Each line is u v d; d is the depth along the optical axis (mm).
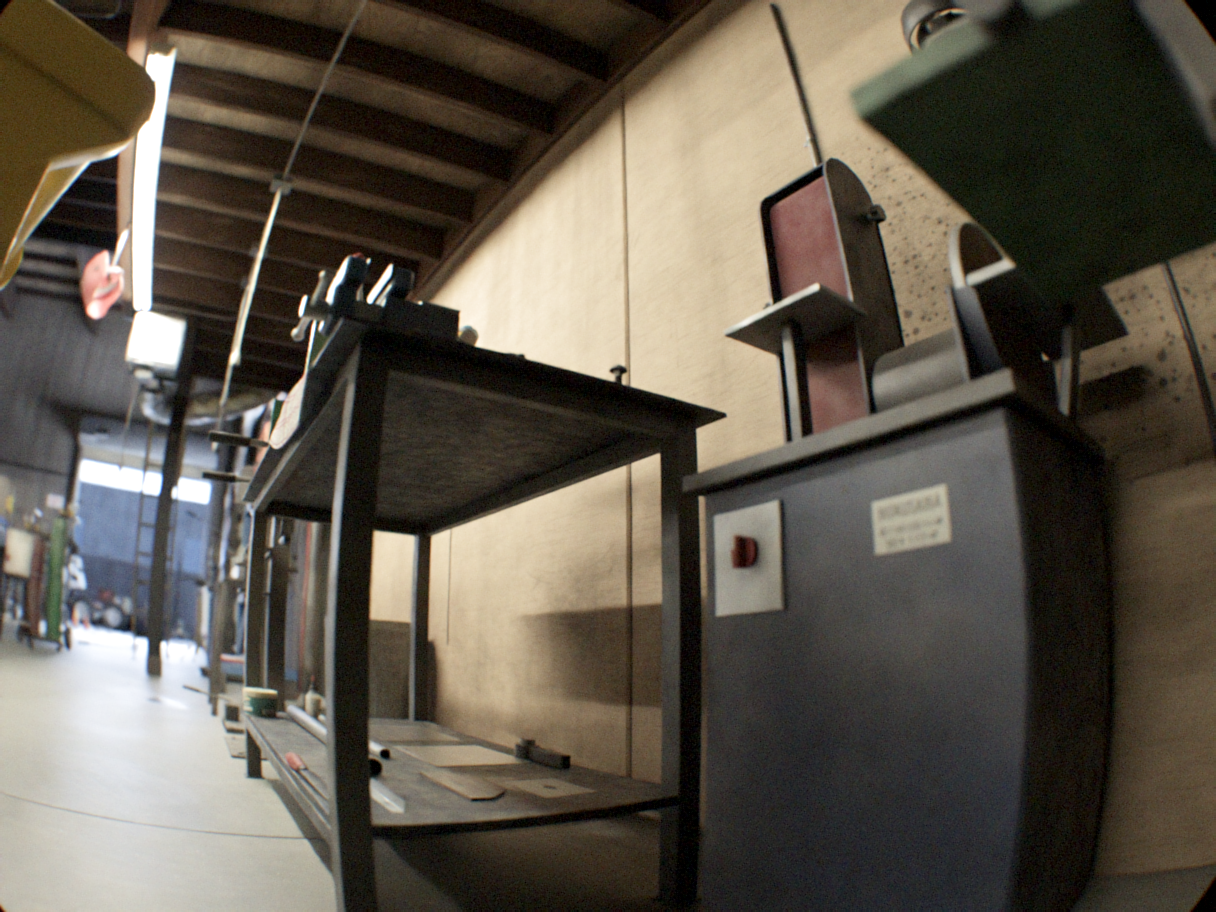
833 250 1059
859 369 988
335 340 927
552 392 1086
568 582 2142
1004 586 580
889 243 1310
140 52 1765
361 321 882
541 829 1537
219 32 1909
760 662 838
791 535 836
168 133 2481
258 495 1877
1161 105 287
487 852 1305
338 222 3390
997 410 618
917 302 1238
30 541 4128
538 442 1397
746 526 896
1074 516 707
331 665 803
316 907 842
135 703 2675
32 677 2486
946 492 659
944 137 393
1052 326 790
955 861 536
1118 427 849
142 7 1545
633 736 1750
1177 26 183
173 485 4794
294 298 4376
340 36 2233
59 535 4618
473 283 3307
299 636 5202
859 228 1078
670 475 1214
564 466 1561
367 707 806
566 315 2437
